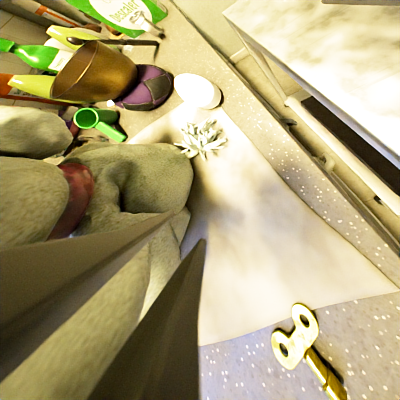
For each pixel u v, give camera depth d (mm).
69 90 157
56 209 76
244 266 123
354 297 93
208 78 229
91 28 608
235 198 146
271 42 187
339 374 86
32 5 552
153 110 260
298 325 97
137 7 348
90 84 164
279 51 176
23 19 619
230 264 128
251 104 179
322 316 96
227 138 174
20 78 279
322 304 97
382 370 81
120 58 189
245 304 114
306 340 93
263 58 400
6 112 92
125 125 282
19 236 60
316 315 98
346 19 154
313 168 128
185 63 271
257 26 208
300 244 113
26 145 96
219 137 171
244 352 106
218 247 137
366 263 96
